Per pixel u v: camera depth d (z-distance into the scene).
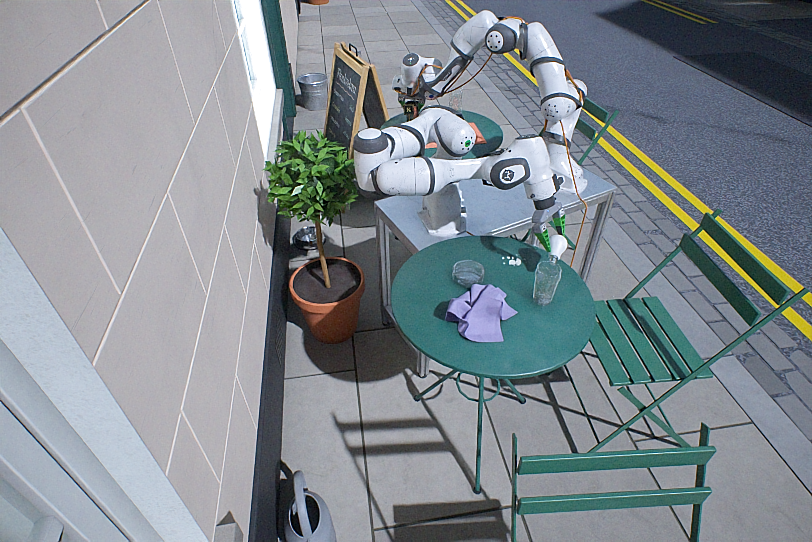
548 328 1.323
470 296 1.414
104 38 0.758
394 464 1.774
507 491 1.692
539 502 0.943
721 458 1.779
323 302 2.066
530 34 1.717
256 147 2.086
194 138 1.177
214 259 1.237
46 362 0.595
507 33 1.720
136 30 0.885
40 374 0.606
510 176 1.341
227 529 1.019
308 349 2.203
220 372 1.182
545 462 0.929
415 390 2.025
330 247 2.798
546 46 1.718
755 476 1.725
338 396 2.005
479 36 1.833
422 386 2.040
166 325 0.875
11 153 0.508
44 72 0.583
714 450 0.936
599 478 1.725
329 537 1.449
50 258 0.555
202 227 1.163
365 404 1.975
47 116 0.579
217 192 1.341
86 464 0.701
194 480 0.930
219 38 1.583
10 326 0.552
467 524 1.610
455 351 1.263
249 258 1.681
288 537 1.430
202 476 0.977
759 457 1.781
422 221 1.775
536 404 1.966
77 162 0.635
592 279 2.557
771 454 1.790
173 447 0.849
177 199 1.007
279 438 1.801
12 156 0.509
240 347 1.411
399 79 2.165
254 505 1.349
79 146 0.644
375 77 2.630
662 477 1.725
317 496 1.520
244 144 1.820
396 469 1.759
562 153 1.894
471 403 1.973
